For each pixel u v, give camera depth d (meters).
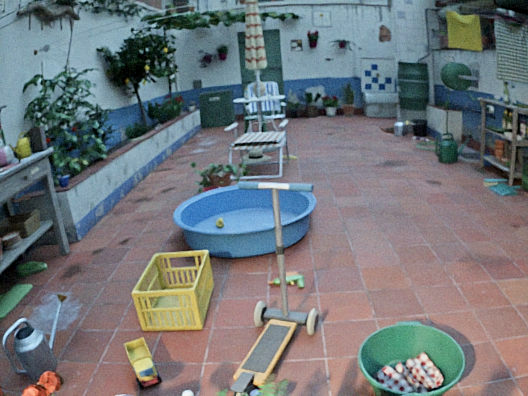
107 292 2.216
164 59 4.938
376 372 1.517
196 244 2.518
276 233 1.584
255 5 4.306
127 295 2.173
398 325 1.541
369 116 7.956
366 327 1.792
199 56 7.647
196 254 2.097
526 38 2.660
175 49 6.829
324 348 1.689
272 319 1.781
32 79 2.592
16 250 2.206
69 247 2.878
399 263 2.290
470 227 2.692
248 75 7.913
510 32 2.671
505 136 3.528
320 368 1.580
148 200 3.719
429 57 5.893
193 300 1.771
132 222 3.218
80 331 1.879
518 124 3.568
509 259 2.239
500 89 3.933
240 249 2.416
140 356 1.605
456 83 4.548
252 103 6.370
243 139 4.158
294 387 1.496
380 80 7.842
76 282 2.352
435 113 5.518
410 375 1.455
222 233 2.317
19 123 2.693
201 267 1.928
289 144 5.529
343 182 3.740
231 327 1.864
